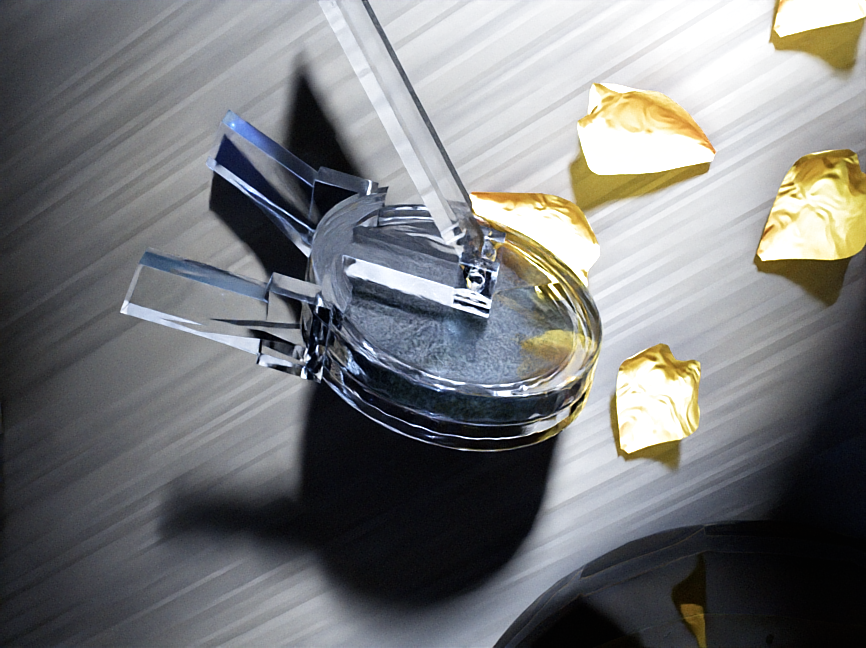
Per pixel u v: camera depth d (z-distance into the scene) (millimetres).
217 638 175
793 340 148
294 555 168
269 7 141
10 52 146
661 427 152
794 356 149
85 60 146
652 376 150
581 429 156
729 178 141
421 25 139
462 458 159
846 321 146
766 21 134
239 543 169
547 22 137
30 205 154
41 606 177
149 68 145
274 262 152
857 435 151
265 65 143
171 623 175
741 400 152
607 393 153
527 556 164
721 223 143
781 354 149
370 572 168
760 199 142
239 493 166
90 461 167
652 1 135
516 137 143
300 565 169
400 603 169
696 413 147
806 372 149
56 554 173
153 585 173
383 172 146
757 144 140
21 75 147
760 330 148
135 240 154
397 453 160
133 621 176
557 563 164
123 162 150
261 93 144
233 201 150
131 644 178
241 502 166
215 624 174
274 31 142
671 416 151
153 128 148
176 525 169
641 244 146
